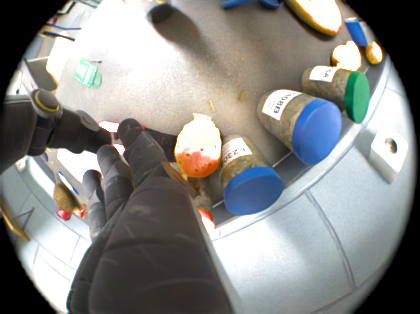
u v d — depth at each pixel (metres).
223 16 0.115
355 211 0.099
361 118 0.087
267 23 0.115
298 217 0.192
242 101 0.209
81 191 0.335
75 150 0.059
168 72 0.173
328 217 0.142
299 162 0.243
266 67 0.170
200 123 0.183
